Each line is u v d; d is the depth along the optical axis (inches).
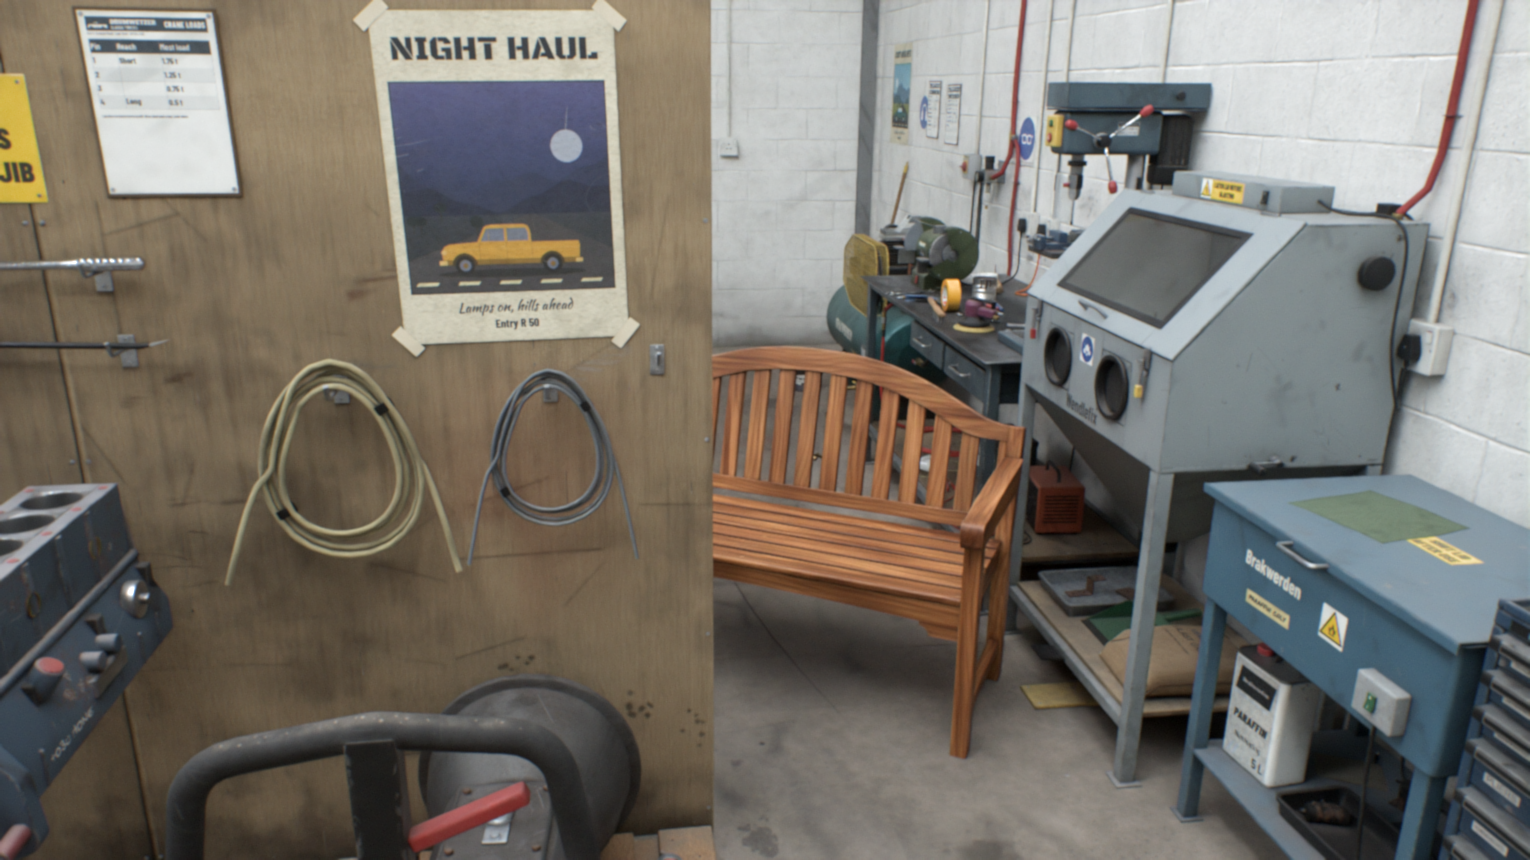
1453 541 86.28
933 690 129.20
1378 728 76.85
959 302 165.17
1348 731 107.86
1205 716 103.57
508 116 77.59
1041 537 153.77
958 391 233.26
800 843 102.78
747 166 287.26
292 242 78.10
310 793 91.43
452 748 34.25
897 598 114.09
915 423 130.34
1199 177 118.42
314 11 73.89
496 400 83.71
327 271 79.05
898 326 216.27
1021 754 116.96
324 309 79.82
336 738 33.59
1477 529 88.73
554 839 72.73
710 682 93.88
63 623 69.28
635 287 82.67
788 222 293.28
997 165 206.31
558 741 35.27
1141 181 138.65
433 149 77.47
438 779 82.39
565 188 79.63
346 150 76.79
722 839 103.21
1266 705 97.91
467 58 76.07
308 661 87.87
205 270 77.82
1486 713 68.91
